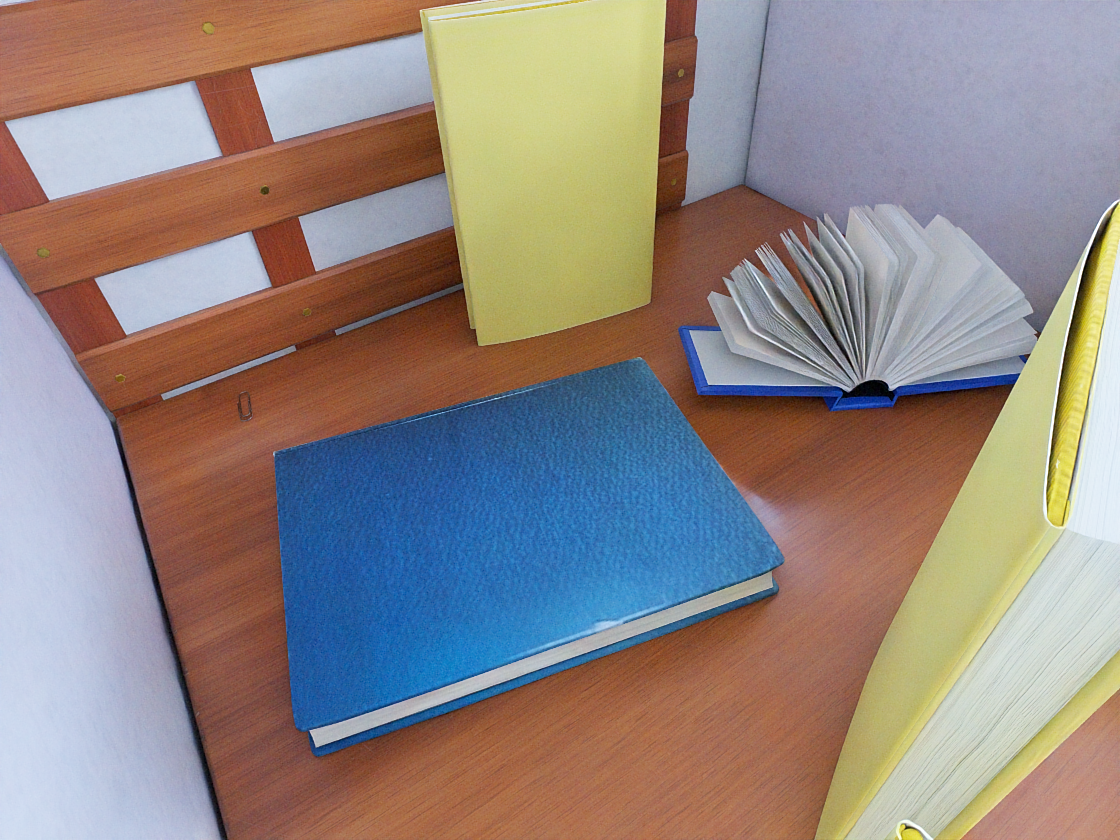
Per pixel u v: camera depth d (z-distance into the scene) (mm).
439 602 345
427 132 502
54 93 376
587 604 340
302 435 474
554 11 400
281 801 307
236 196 455
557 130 445
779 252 618
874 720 241
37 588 235
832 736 317
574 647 345
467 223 469
